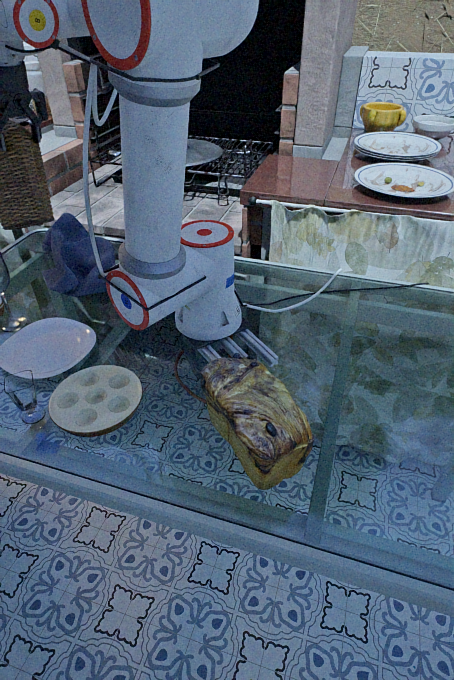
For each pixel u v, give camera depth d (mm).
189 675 1130
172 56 487
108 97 1776
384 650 1169
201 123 1974
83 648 1177
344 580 599
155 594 1280
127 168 603
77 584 1303
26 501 1513
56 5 733
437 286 1136
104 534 1420
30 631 1209
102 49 502
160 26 450
